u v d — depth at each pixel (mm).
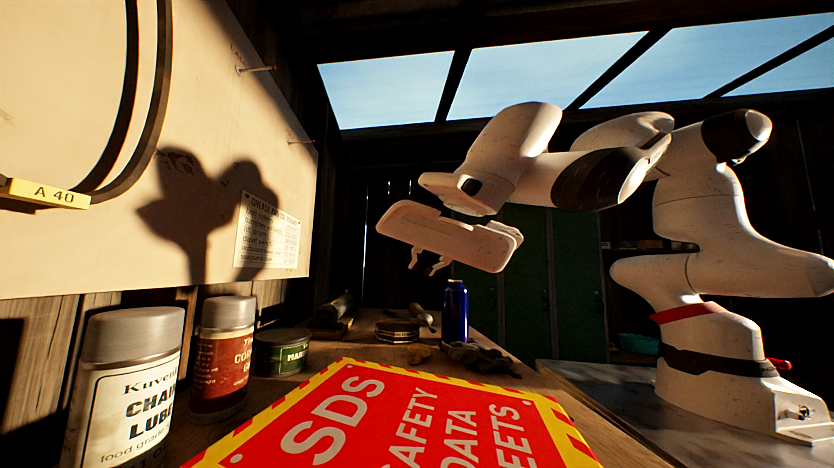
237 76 430
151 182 285
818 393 1277
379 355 519
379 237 2004
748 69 1185
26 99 186
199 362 288
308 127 1035
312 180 849
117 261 252
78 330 301
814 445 327
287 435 209
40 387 269
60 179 207
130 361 189
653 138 309
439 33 852
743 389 372
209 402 281
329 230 1493
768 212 1447
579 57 1071
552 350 1315
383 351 545
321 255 1341
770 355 1441
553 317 1339
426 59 1038
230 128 417
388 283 1950
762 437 344
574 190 270
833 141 1261
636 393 464
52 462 281
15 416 251
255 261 508
